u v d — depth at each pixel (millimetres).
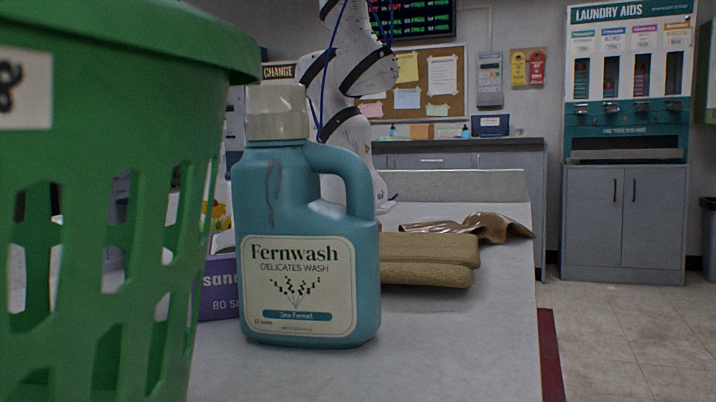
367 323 497
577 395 2006
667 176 3162
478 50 3755
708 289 3164
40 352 212
